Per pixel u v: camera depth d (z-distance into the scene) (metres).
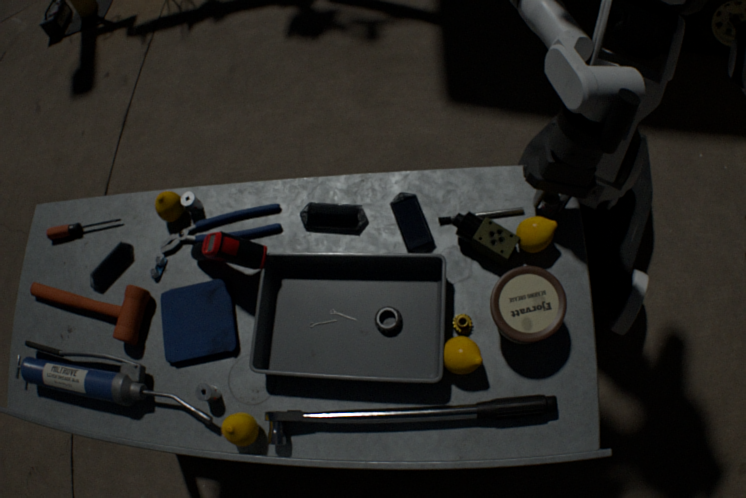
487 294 0.865
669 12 0.729
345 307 0.893
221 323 0.906
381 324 0.856
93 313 0.976
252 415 0.852
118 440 0.796
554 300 0.766
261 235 0.976
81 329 0.967
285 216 0.982
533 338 0.749
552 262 0.866
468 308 0.862
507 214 0.912
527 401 0.759
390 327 0.853
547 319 0.757
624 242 1.487
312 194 0.990
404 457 0.788
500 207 0.919
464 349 0.780
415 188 0.960
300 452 0.816
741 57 0.633
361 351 0.861
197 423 0.860
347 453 0.804
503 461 0.697
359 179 0.986
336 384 0.850
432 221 0.930
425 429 0.800
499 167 0.948
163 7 2.526
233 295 0.940
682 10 0.658
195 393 0.881
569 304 0.834
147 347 0.929
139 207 1.051
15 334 0.993
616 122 0.650
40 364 0.895
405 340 0.856
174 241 0.991
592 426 0.753
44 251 1.059
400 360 0.844
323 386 0.852
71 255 1.039
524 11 0.764
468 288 0.875
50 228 1.047
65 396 0.917
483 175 0.948
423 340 0.851
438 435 0.793
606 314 1.455
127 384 0.855
